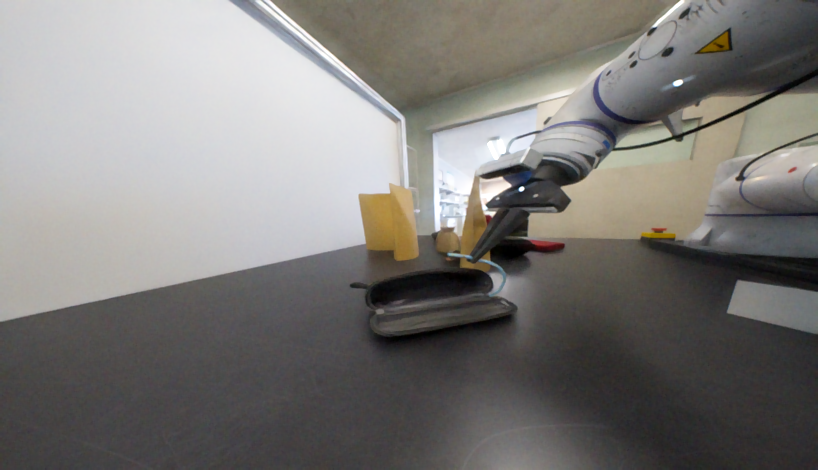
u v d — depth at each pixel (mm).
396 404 155
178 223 473
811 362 182
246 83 575
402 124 1273
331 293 385
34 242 332
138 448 130
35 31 324
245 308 331
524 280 422
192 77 480
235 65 551
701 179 1294
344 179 921
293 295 381
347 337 243
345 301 346
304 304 339
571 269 489
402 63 1518
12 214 316
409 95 1927
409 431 135
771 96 168
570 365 188
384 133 1175
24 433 142
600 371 180
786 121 1139
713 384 163
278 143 660
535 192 259
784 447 119
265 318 296
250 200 599
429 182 2216
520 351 209
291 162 701
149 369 200
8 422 150
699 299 311
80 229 366
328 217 853
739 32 137
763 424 132
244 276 520
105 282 392
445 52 1427
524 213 271
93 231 378
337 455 123
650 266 492
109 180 390
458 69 1600
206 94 503
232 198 560
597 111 233
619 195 1489
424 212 2323
